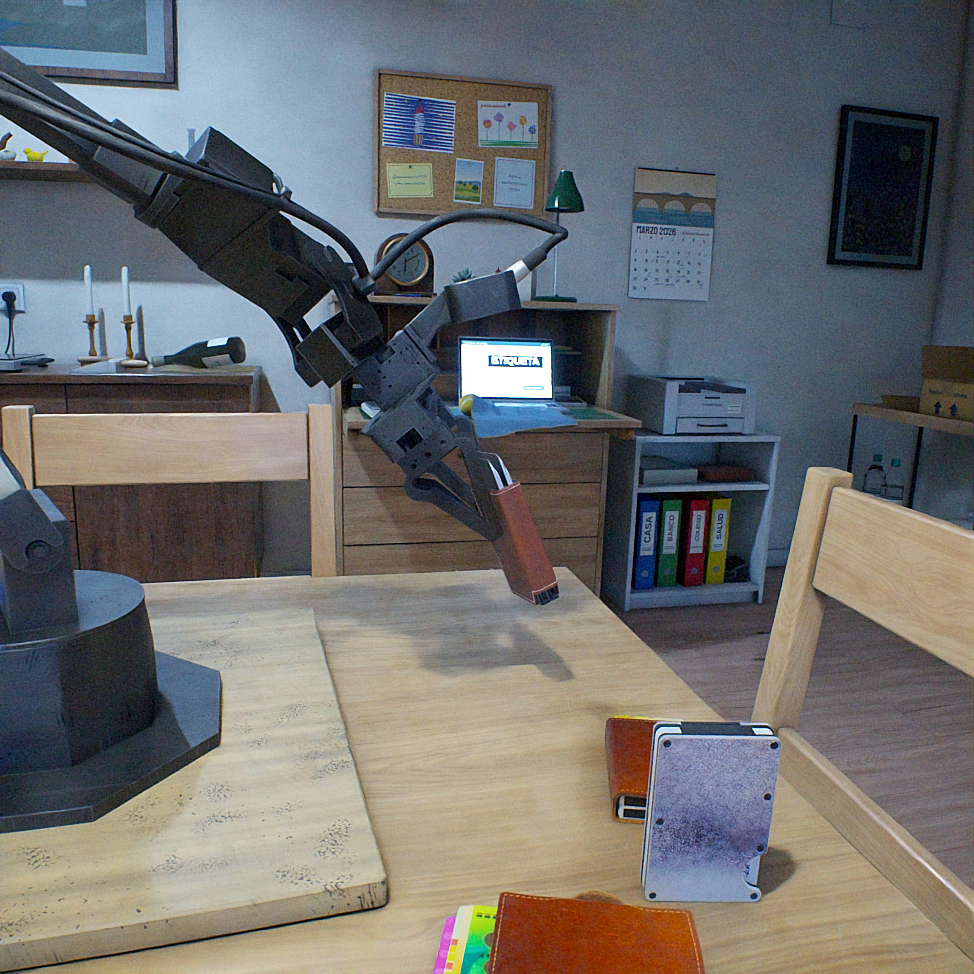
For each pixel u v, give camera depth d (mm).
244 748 450
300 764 436
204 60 2493
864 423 3335
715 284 3049
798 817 425
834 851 397
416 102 2655
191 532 2353
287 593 754
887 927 344
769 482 2821
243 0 2481
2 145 2320
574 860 388
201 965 315
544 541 2609
